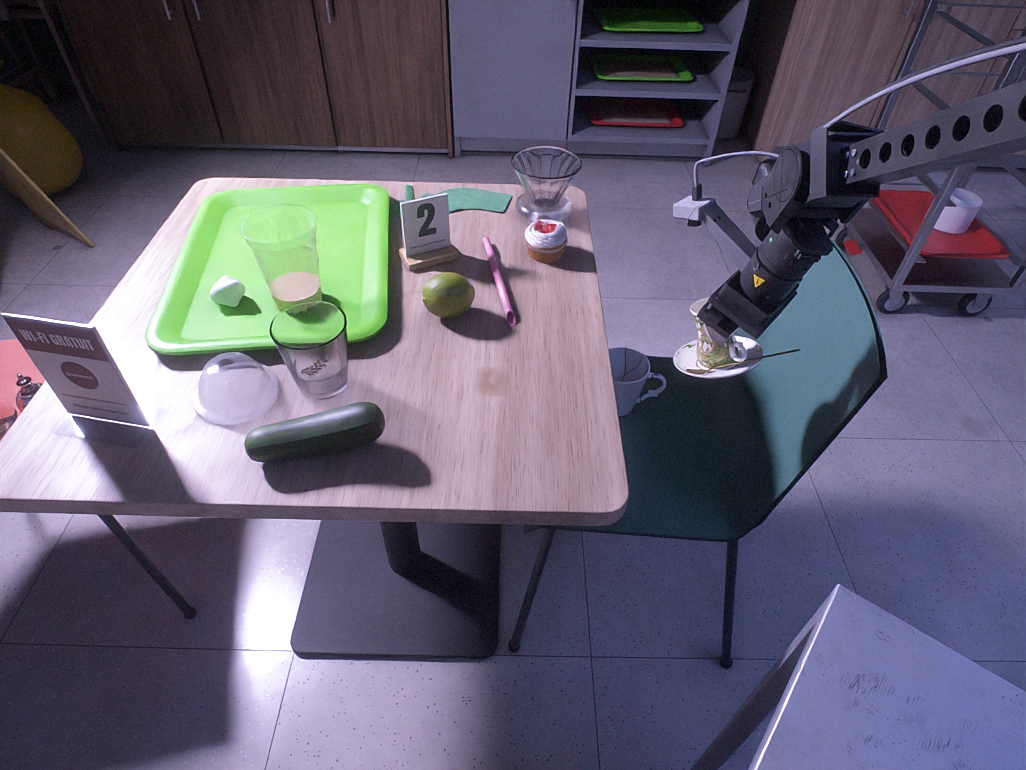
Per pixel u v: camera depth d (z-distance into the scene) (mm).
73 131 2962
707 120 2797
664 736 1183
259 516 668
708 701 1229
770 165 683
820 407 866
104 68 2573
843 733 497
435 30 2470
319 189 1082
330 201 1083
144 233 2353
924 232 1852
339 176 2701
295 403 756
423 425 737
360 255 973
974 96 2621
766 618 1351
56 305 2041
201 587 1369
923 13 1863
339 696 1219
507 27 2458
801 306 983
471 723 1191
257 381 781
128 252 2263
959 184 2235
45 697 1201
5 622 1301
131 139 2783
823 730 498
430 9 2418
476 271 957
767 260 675
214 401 755
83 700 1199
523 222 1061
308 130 2752
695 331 2026
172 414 739
